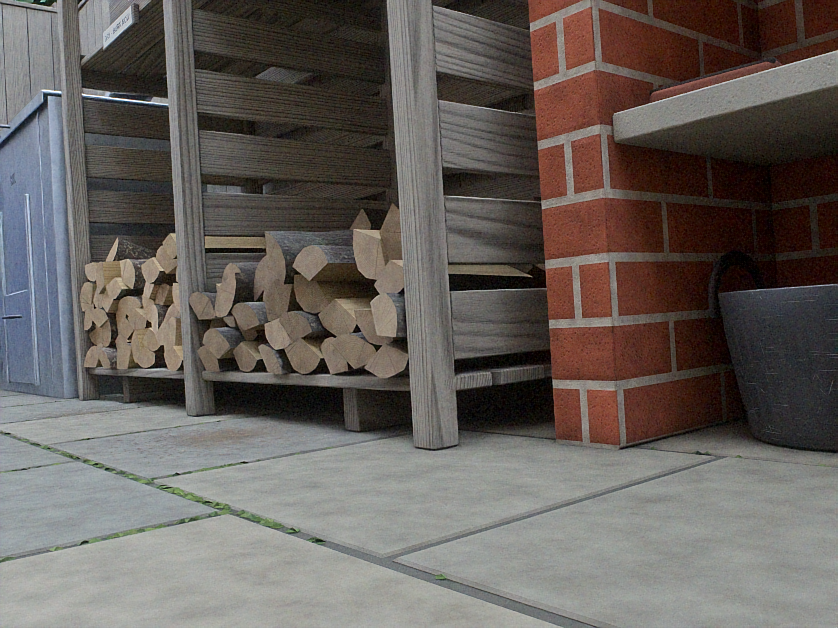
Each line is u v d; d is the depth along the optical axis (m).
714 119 0.848
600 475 0.797
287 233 1.323
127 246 2.132
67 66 2.138
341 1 1.843
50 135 2.240
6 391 2.746
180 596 0.508
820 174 1.121
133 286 1.876
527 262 1.131
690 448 0.911
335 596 0.492
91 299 2.091
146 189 2.409
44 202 2.305
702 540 0.556
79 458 1.119
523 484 0.779
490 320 1.078
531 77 1.151
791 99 0.779
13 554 0.630
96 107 2.205
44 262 2.317
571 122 0.961
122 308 1.913
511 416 1.284
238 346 1.438
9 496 0.868
